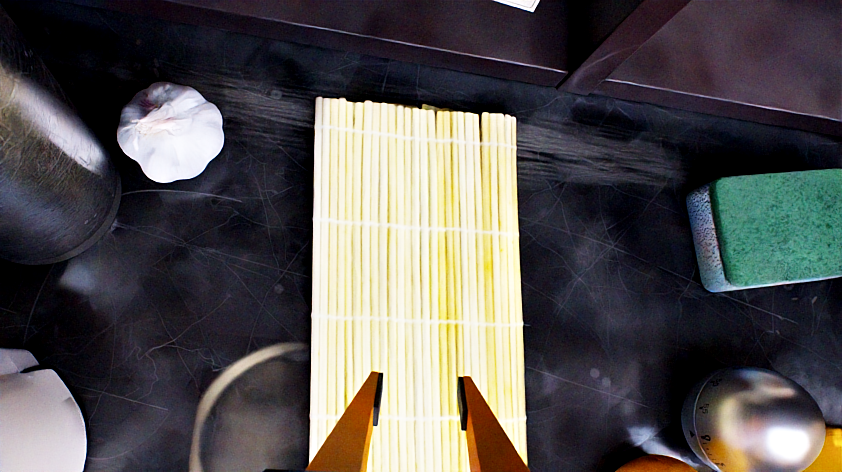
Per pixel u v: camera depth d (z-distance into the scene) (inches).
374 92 15.77
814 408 13.29
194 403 13.65
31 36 14.43
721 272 15.69
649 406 15.61
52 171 10.24
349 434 8.49
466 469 14.08
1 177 9.11
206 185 14.56
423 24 15.35
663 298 16.22
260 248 14.53
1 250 11.92
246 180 14.76
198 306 14.04
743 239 15.53
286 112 15.24
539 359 15.30
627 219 16.45
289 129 15.18
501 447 8.34
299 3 14.84
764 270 15.49
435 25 15.41
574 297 15.77
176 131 13.00
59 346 13.36
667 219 16.67
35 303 13.42
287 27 14.90
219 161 14.72
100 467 13.08
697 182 17.05
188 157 13.25
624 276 16.13
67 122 10.41
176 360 13.74
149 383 13.56
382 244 14.72
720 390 14.15
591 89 16.47
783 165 17.68
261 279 14.40
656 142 17.04
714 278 15.94
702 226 16.21
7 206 9.91
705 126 17.43
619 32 13.86
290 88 15.37
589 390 15.39
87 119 14.33
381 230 14.78
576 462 15.00
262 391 13.96
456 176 15.41
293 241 14.70
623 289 16.06
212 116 13.63
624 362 15.70
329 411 13.76
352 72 15.75
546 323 15.50
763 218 15.75
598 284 15.95
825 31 17.67
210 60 15.12
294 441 13.89
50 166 10.10
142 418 13.40
